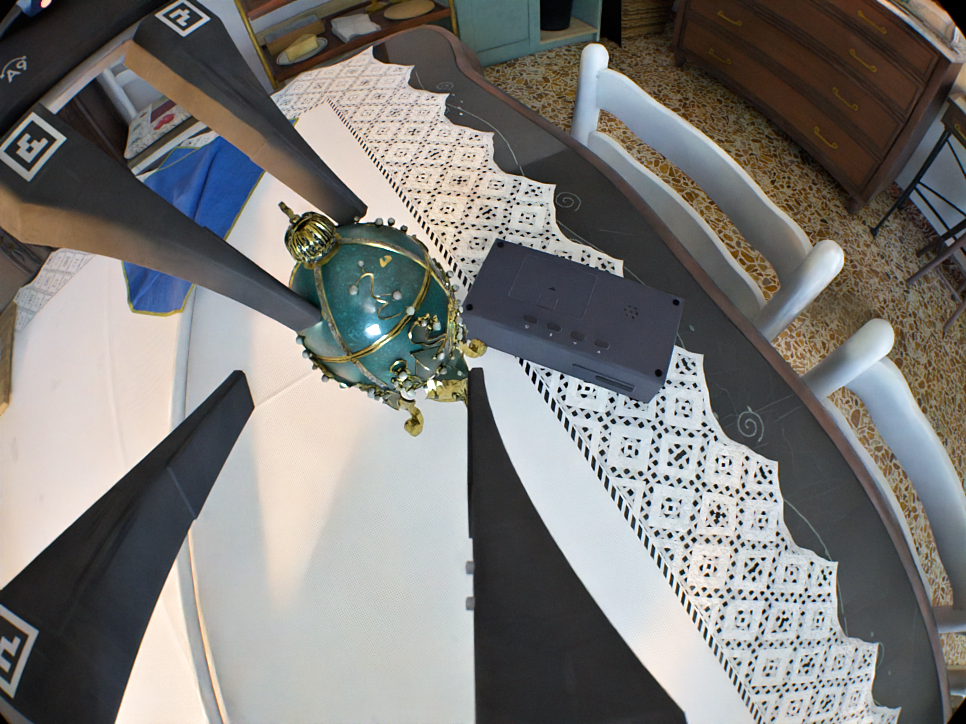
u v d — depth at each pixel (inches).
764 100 54.40
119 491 3.20
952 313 43.15
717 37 53.93
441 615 10.06
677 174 55.61
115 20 3.12
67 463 12.48
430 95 17.92
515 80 67.01
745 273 18.01
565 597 2.60
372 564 10.68
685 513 10.45
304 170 6.12
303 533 11.11
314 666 9.62
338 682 9.43
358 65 19.95
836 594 8.84
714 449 10.99
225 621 10.15
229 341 13.71
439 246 14.35
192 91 4.78
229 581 10.63
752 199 15.49
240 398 5.30
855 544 9.30
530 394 12.12
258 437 12.29
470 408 4.72
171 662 9.55
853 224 50.75
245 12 36.12
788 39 41.99
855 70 34.88
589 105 20.18
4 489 12.21
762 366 11.80
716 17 50.91
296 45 46.57
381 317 6.13
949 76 22.75
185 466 3.94
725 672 8.58
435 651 9.69
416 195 15.33
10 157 2.33
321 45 48.81
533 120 16.63
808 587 9.07
